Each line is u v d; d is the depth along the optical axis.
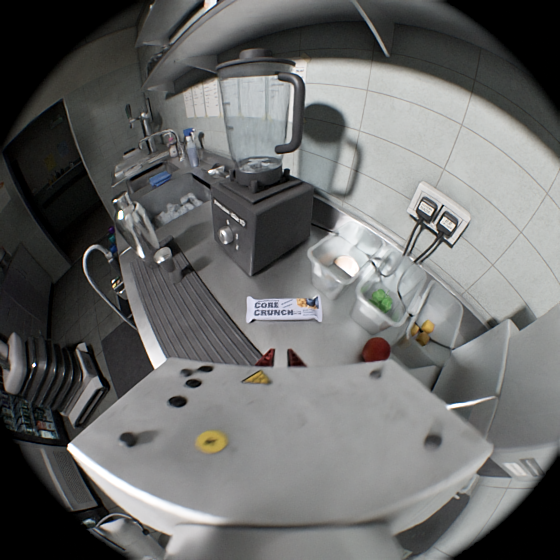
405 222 0.380
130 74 0.714
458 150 0.196
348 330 0.381
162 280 0.423
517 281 0.203
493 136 0.124
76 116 0.574
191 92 0.592
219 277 0.445
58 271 1.357
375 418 0.053
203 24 0.108
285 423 0.054
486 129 0.127
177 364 0.086
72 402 0.585
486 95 0.082
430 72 0.127
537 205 0.111
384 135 0.288
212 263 0.469
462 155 0.196
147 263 0.419
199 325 0.364
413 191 0.322
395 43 0.117
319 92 0.305
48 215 1.445
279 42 0.231
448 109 0.158
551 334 0.067
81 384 0.686
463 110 0.138
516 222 0.166
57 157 1.056
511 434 0.055
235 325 0.372
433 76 0.129
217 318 0.376
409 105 0.206
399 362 0.338
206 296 0.404
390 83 0.196
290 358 0.162
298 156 0.491
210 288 0.426
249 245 0.379
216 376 0.081
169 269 0.383
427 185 0.278
